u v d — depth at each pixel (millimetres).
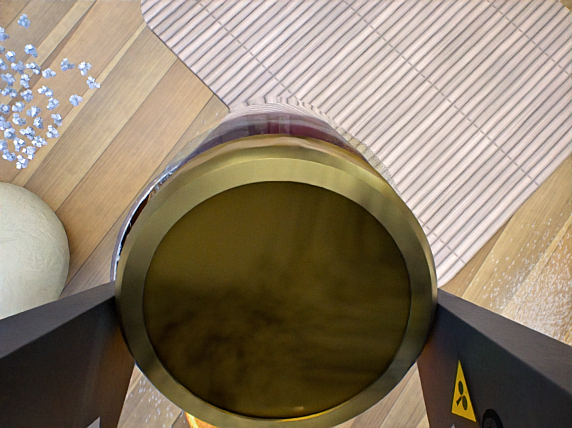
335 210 95
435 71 354
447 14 361
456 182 342
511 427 70
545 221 346
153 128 345
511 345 75
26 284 264
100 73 350
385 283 100
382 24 358
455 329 94
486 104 352
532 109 352
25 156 339
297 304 101
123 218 335
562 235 345
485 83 354
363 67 352
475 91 353
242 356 105
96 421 94
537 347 75
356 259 98
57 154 340
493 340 77
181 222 94
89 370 90
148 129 345
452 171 343
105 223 334
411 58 355
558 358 69
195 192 91
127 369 112
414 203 339
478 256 340
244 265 98
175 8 353
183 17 353
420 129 347
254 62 350
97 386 94
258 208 94
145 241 94
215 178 90
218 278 99
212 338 103
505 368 72
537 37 361
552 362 67
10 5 354
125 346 110
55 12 355
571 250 344
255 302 101
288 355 105
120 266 97
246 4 356
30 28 352
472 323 88
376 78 351
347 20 357
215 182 90
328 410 109
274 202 94
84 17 355
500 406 74
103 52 352
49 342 74
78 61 350
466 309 100
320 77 350
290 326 103
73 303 94
